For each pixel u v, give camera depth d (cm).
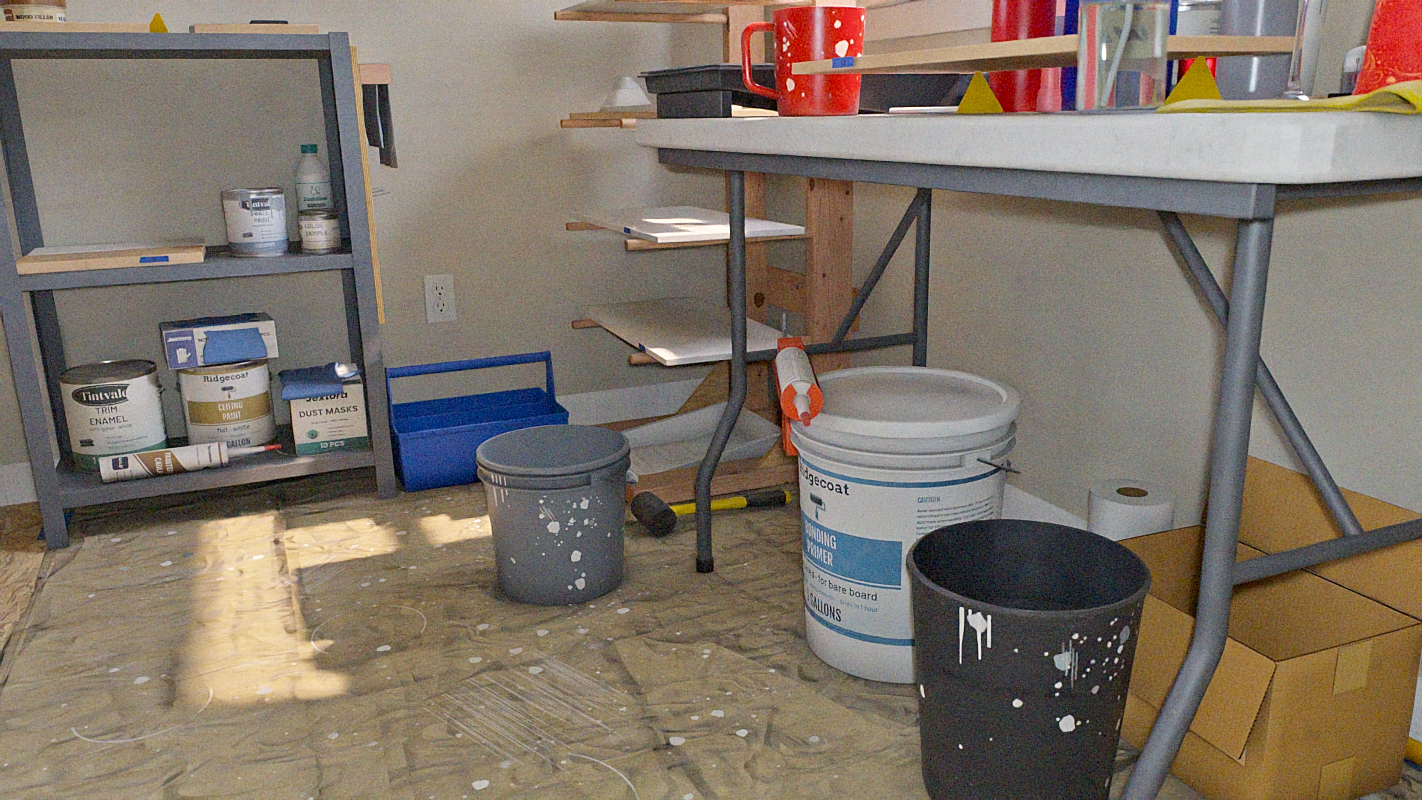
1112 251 166.6
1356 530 97.4
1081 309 174.4
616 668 151.2
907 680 144.9
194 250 201.0
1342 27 128.2
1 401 218.4
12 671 153.6
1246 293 83.6
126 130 216.2
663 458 241.1
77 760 131.9
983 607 105.1
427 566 186.7
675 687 145.9
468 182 245.4
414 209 242.0
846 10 132.6
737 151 137.7
